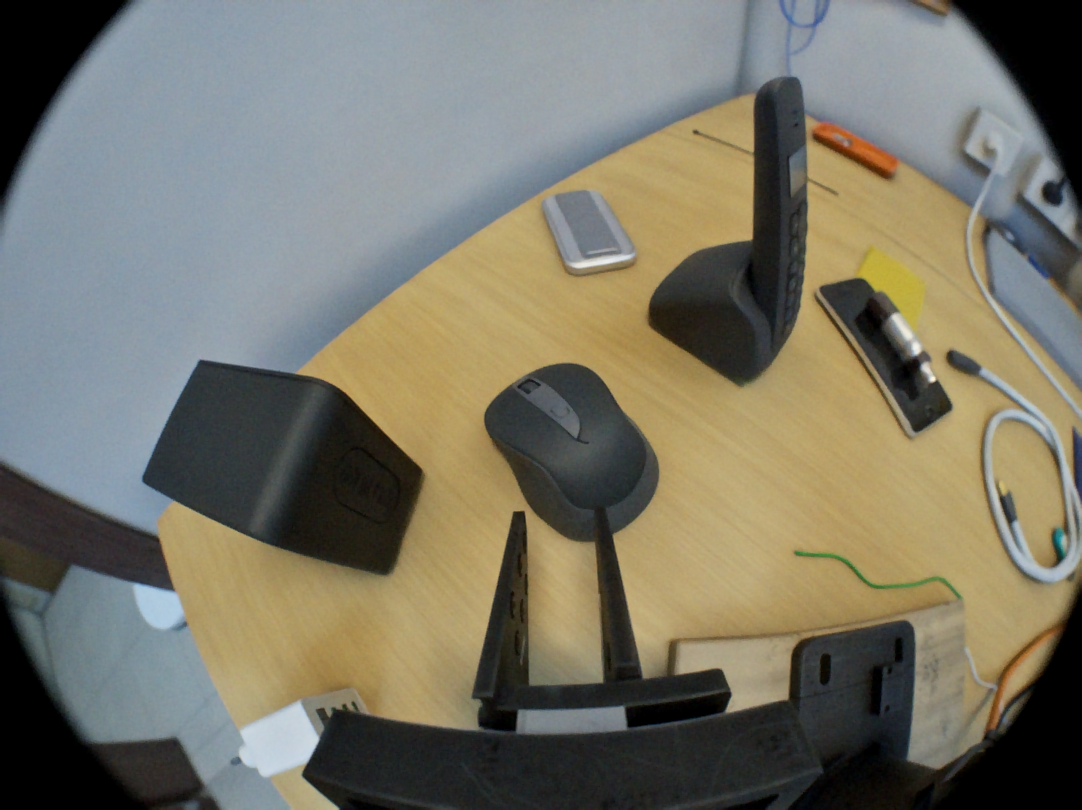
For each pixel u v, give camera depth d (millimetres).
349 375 259
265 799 529
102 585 847
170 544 200
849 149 379
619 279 279
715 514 187
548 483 172
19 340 92
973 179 314
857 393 211
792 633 139
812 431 203
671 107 457
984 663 100
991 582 125
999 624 109
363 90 198
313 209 231
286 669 159
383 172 254
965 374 204
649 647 158
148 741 474
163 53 88
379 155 242
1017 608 107
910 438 189
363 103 205
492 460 216
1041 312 218
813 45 381
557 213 312
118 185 113
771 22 398
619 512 176
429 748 53
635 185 348
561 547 188
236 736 628
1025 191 225
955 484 166
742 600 163
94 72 61
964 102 244
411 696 153
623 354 244
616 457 172
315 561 193
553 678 155
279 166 192
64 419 137
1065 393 164
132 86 86
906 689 99
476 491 208
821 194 335
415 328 274
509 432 186
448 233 341
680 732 53
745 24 430
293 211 220
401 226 299
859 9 270
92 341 141
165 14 72
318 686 155
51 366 119
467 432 227
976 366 195
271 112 164
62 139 68
